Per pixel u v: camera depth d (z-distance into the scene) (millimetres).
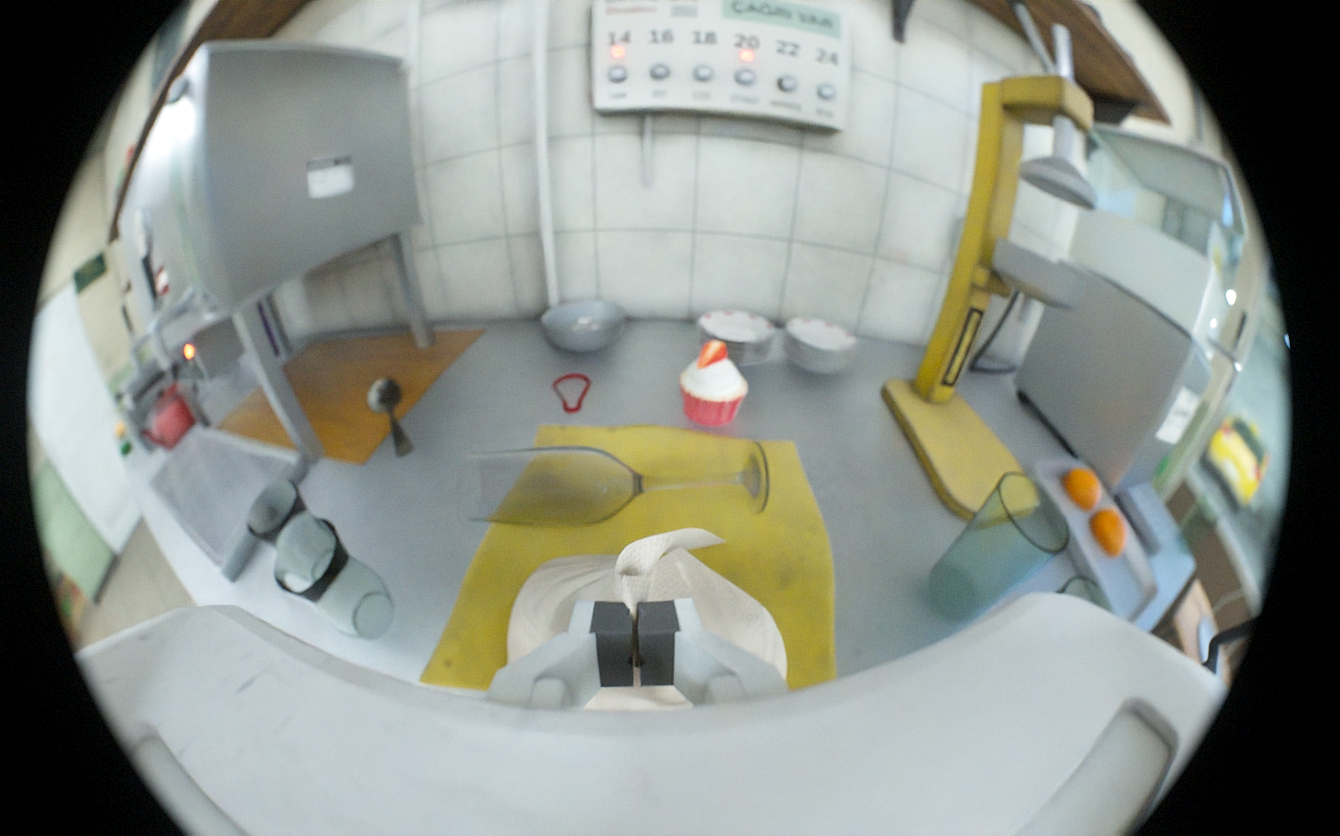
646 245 507
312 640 145
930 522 254
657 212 474
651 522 265
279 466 272
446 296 566
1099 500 221
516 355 480
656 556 95
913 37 231
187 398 258
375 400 374
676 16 257
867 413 383
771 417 374
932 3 171
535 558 235
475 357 478
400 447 290
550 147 414
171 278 110
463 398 394
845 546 244
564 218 483
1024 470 274
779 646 128
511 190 454
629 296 560
